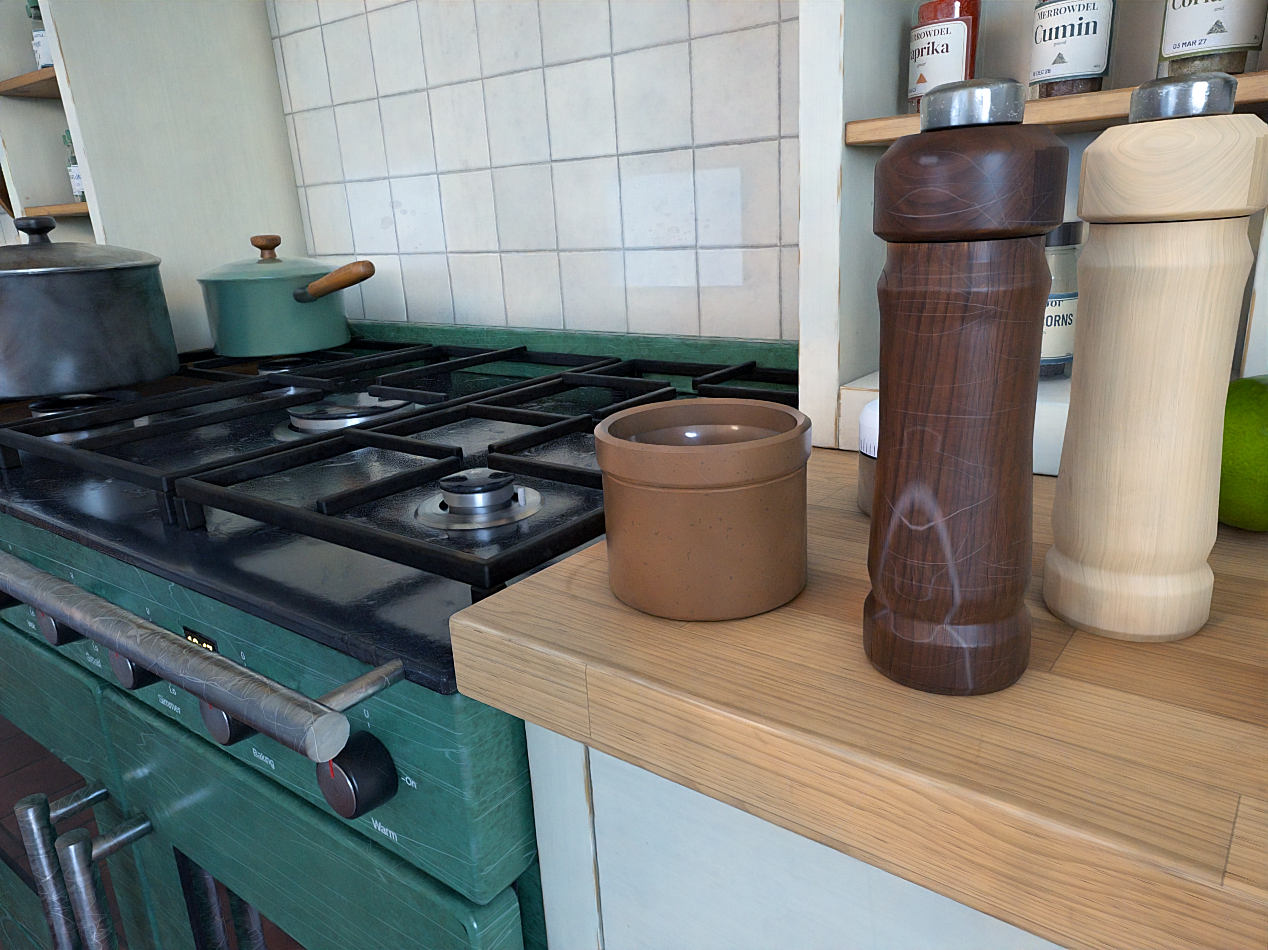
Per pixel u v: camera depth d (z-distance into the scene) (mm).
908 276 282
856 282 602
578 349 1063
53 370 924
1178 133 291
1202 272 300
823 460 594
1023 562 303
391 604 489
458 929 464
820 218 578
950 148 262
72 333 925
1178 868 230
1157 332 310
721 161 934
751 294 954
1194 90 295
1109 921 244
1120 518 330
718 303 982
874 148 595
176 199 1259
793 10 847
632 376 1007
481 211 1165
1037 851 251
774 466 358
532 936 507
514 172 1113
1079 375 337
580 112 1028
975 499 291
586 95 1016
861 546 446
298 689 512
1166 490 323
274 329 1131
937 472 292
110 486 751
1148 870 234
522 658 370
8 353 910
